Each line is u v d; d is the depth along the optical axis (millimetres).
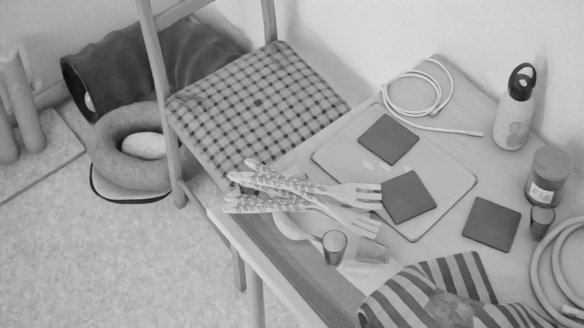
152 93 3051
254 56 2460
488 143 1903
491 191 1824
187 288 2571
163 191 2771
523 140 1877
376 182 1838
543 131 1924
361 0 2266
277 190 1737
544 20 1760
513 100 1802
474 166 1865
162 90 2355
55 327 2497
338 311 1655
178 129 2388
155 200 2762
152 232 2694
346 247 1743
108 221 2722
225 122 2299
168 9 2255
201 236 2683
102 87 2811
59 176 2833
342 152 1888
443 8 2008
